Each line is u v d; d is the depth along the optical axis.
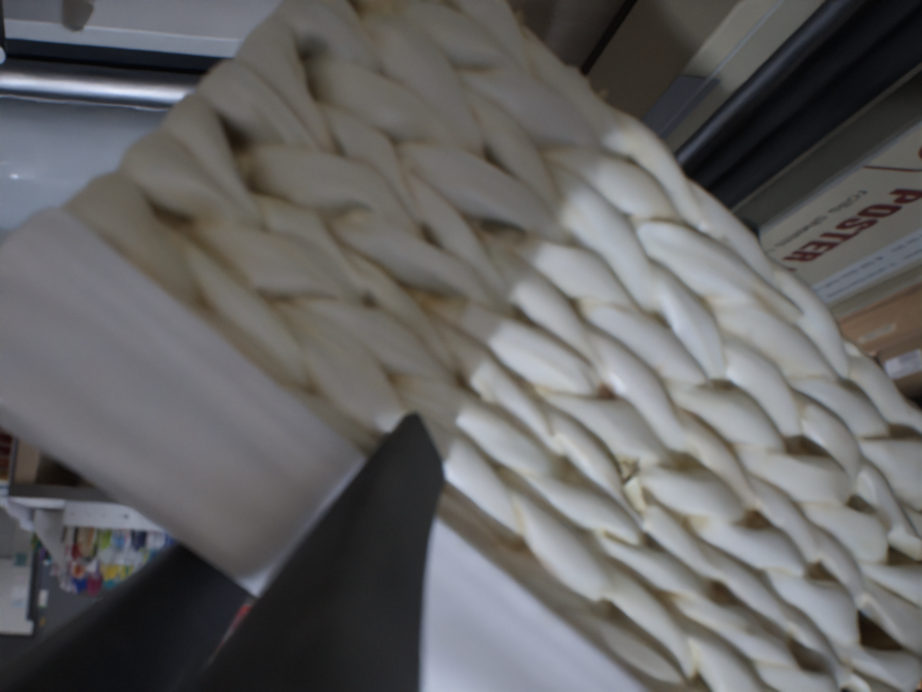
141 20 0.331
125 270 0.091
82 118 0.369
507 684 0.098
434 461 0.097
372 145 0.105
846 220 0.470
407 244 0.105
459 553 0.099
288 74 0.103
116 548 1.959
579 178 0.116
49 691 0.077
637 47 0.338
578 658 0.103
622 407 0.115
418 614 0.070
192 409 0.091
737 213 0.437
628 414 0.115
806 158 0.385
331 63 0.109
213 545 0.091
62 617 4.289
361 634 0.051
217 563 0.094
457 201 0.110
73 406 0.088
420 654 0.065
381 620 0.058
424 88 0.108
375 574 0.061
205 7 0.335
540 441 0.113
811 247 0.507
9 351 0.087
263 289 0.101
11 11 0.328
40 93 0.389
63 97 0.391
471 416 0.105
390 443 0.087
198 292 0.100
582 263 0.113
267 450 0.094
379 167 0.106
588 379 0.116
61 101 0.376
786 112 0.376
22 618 9.918
